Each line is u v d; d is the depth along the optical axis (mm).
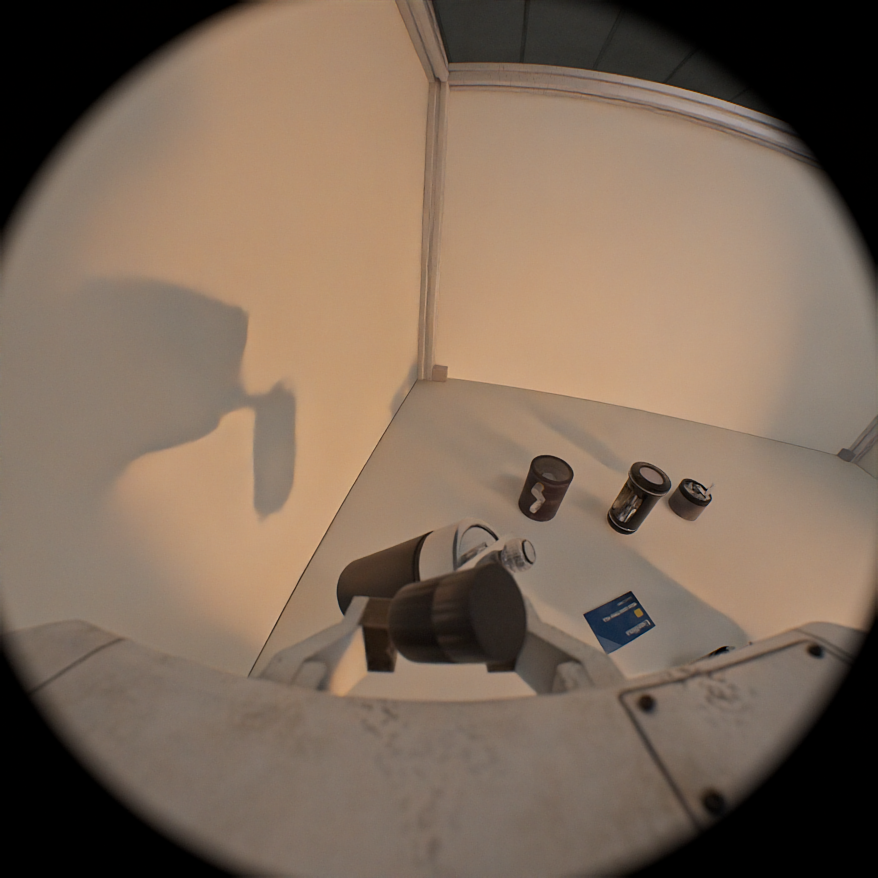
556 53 1236
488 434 595
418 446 550
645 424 677
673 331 603
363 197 301
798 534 357
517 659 68
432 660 57
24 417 66
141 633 118
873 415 505
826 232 350
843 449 589
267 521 248
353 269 327
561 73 337
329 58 159
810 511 403
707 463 543
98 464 98
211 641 175
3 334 55
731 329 550
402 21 235
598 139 415
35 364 67
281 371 240
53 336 71
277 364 232
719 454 578
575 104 385
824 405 554
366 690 223
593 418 681
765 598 271
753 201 382
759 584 290
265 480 240
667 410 724
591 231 532
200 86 88
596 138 415
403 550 142
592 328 659
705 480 492
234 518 203
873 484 478
